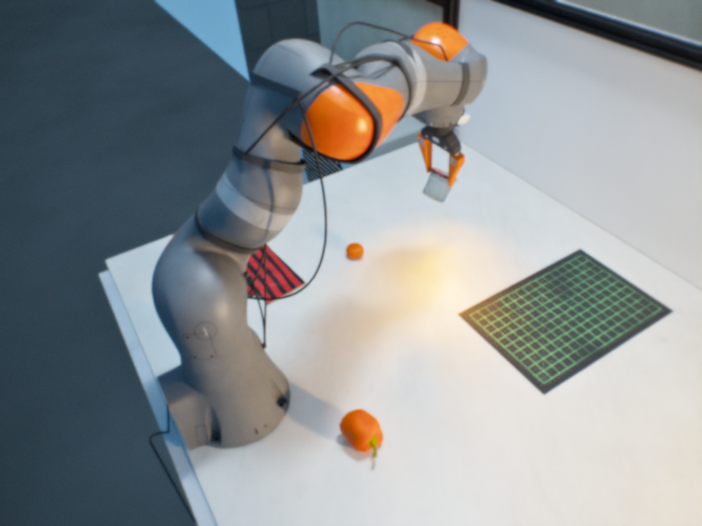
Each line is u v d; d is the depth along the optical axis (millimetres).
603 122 1522
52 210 3349
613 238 1634
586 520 1039
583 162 1635
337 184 1929
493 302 1465
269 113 858
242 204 893
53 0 6716
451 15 1827
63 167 3724
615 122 1490
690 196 1386
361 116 810
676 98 1320
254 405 1168
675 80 1306
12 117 4345
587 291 1475
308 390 1293
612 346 1335
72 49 5410
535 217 1729
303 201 1864
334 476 1132
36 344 2543
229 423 1162
